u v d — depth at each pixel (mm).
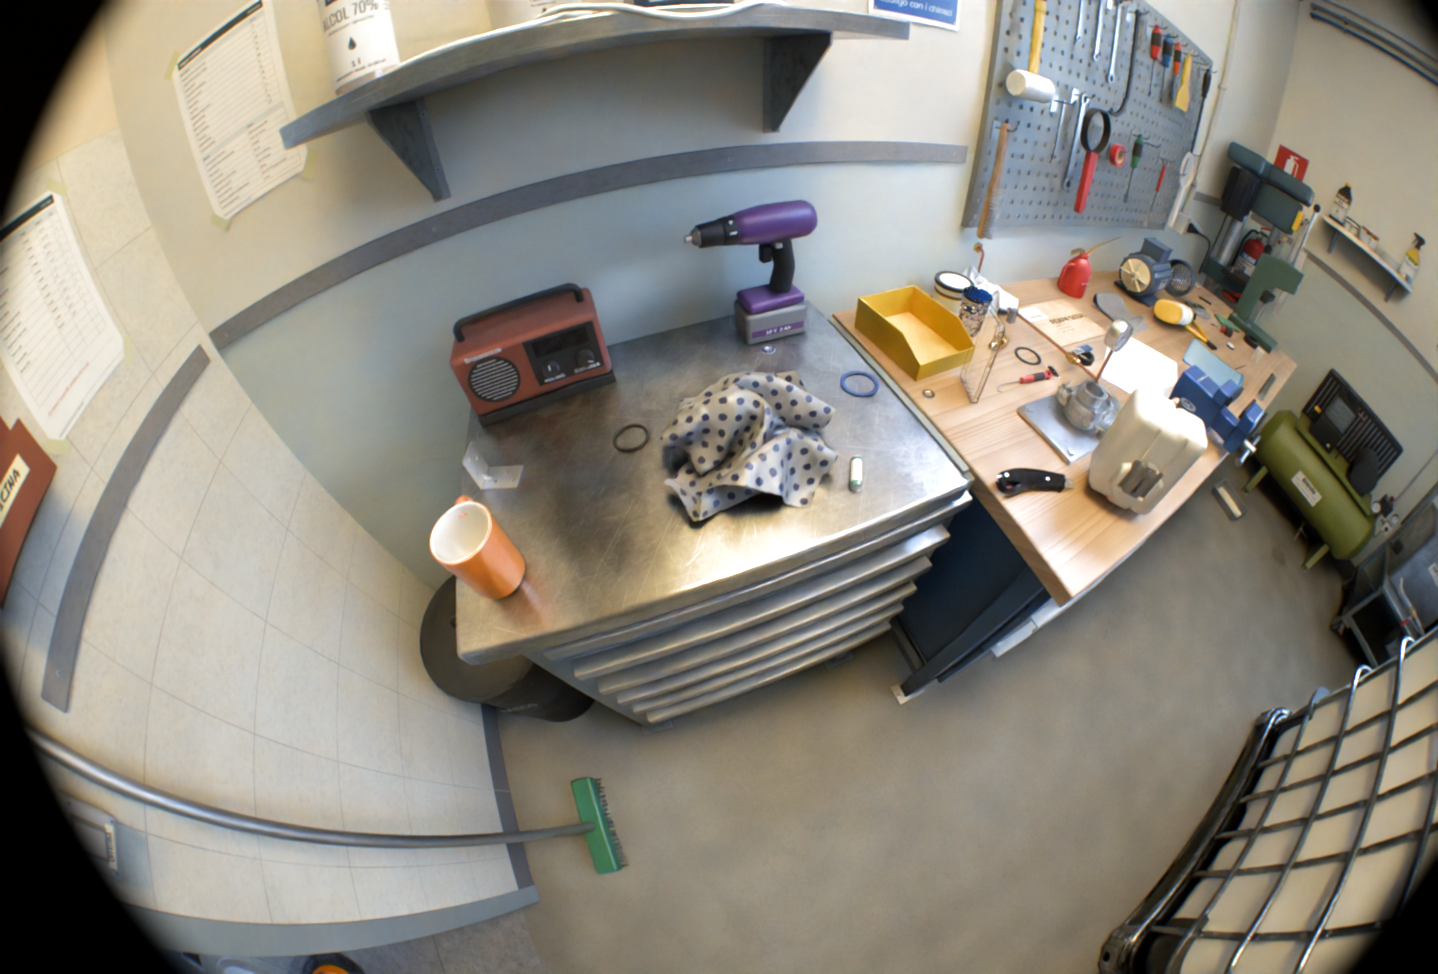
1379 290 706
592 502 548
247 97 219
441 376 681
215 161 239
